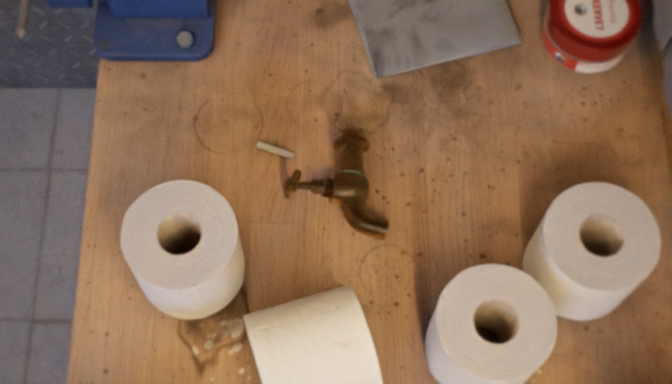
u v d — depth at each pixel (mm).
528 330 858
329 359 846
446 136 1042
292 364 843
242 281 974
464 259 989
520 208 1011
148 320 964
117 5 1053
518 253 992
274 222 1004
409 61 1072
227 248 886
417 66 1070
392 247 994
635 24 1034
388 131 1044
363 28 1087
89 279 980
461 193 1017
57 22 1902
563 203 905
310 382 846
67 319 1889
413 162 1030
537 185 1021
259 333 856
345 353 848
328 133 1043
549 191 1018
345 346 849
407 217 1006
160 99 1058
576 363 949
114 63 1075
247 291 976
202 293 897
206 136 1041
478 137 1042
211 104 1056
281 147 1036
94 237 997
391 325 963
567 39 1028
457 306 866
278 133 1043
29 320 1888
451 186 1020
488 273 878
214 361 949
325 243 995
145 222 896
